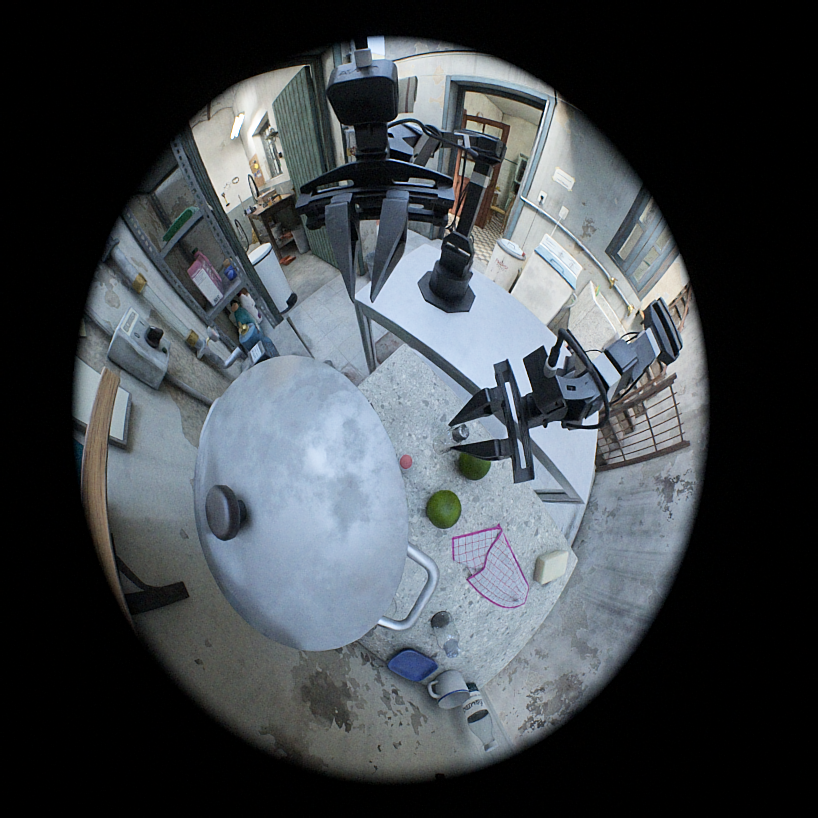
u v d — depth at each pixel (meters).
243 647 0.073
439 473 0.366
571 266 0.815
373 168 0.079
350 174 0.083
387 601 0.086
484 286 0.543
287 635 0.066
